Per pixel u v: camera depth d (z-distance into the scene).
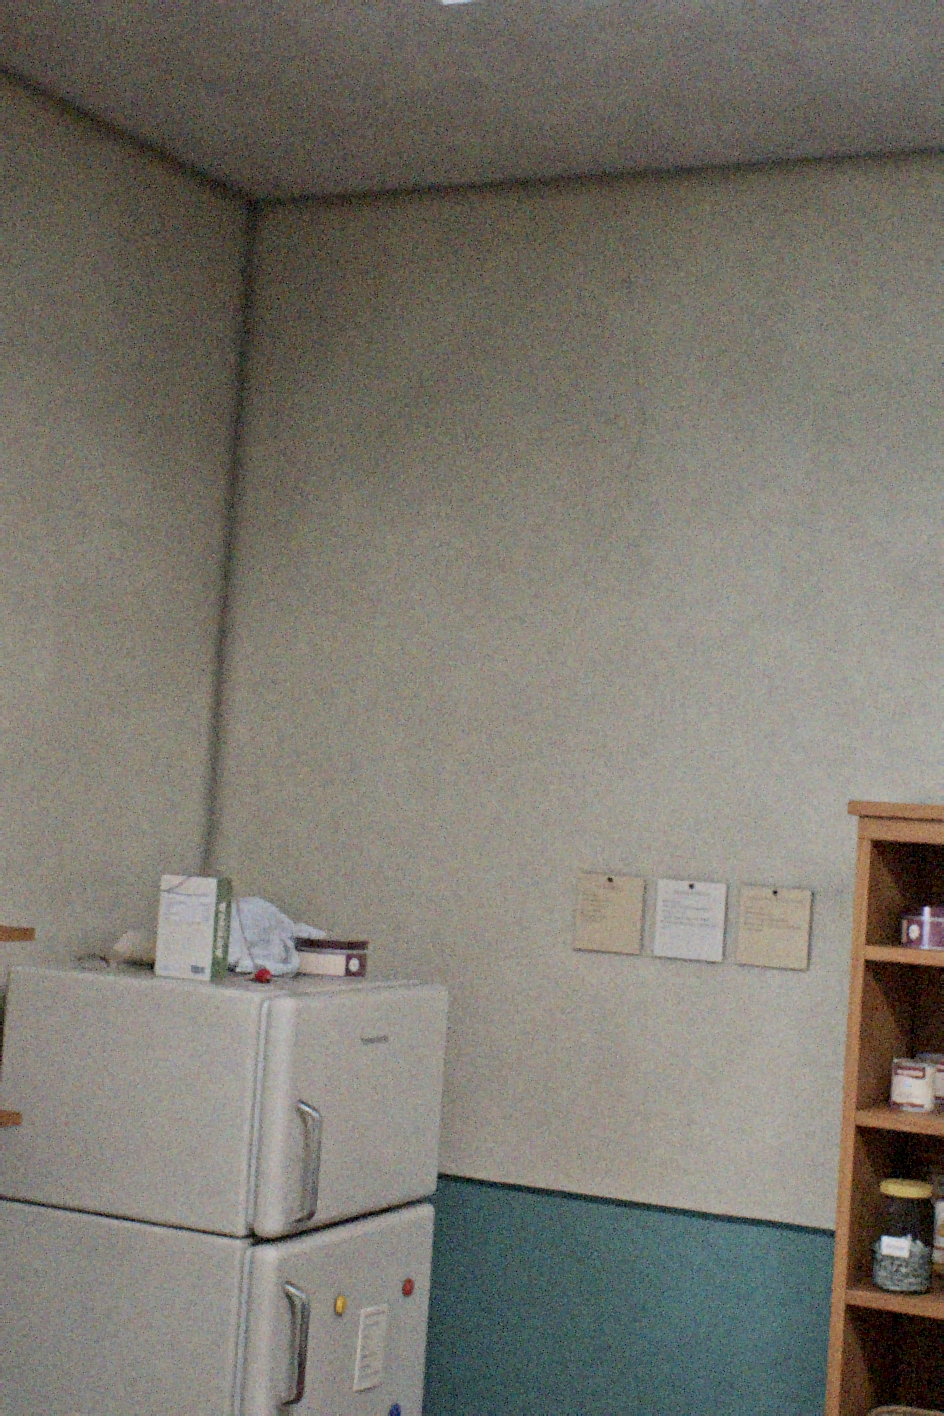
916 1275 3.738
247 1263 3.792
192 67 4.004
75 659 4.357
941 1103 3.951
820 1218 4.155
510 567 4.535
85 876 4.413
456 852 4.542
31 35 3.890
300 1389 3.766
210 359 4.746
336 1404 3.975
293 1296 3.824
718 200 4.393
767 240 4.341
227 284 4.794
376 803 4.632
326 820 4.681
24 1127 4.001
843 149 4.233
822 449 4.261
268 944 4.271
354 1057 3.987
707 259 4.394
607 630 4.431
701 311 4.391
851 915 4.170
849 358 4.251
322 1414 3.930
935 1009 4.064
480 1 3.588
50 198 4.232
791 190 4.327
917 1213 4.052
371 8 3.651
